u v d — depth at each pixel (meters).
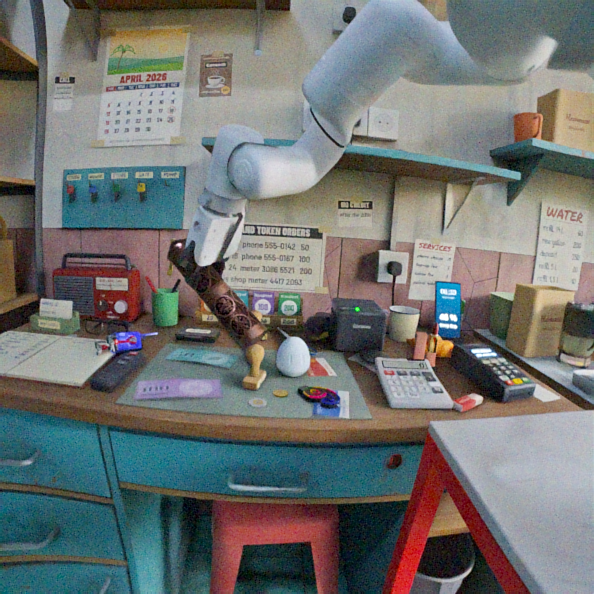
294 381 0.612
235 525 0.618
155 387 0.539
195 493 0.509
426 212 0.947
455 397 0.569
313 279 0.968
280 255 0.952
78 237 0.921
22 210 0.894
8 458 0.485
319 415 0.503
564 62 0.224
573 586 0.205
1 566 0.529
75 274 0.816
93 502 0.512
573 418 0.419
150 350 0.702
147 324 0.869
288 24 0.829
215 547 0.618
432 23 0.308
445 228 0.952
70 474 0.494
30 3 0.780
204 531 1.048
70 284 0.818
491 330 0.950
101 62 0.824
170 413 0.477
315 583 0.876
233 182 0.498
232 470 0.497
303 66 0.857
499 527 0.249
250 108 0.876
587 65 0.220
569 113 0.761
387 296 0.990
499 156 0.894
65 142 0.864
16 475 0.492
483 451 0.360
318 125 0.467
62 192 0.892
